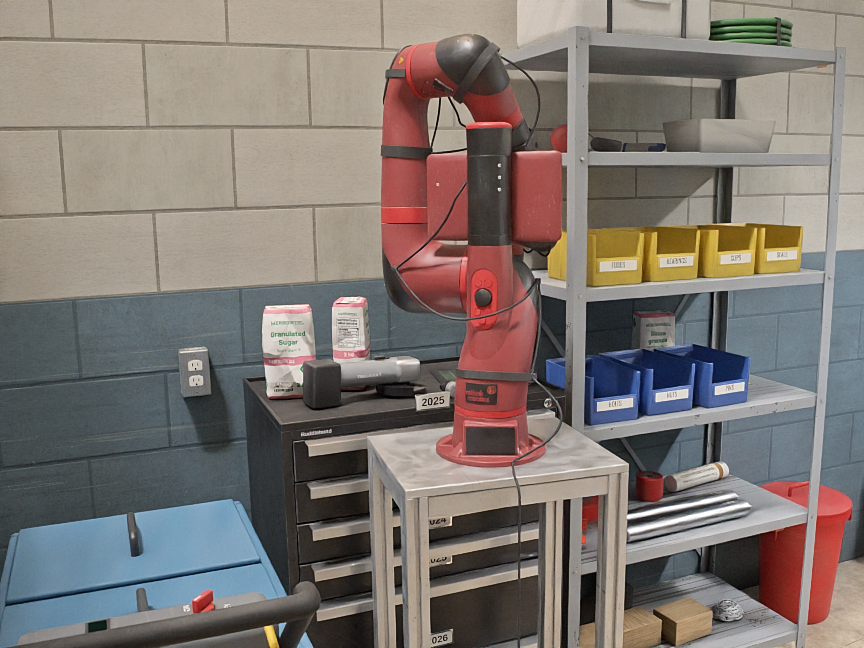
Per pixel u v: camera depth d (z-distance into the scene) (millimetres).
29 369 1967
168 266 2052
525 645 2013
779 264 2250
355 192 2201
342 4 2109
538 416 1918
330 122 2146
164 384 2094
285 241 2152
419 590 1444
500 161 1474
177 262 2058
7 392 1956
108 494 2083
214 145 2047
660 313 2455
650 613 2439
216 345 2127
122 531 1633
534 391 2000
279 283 2163
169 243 2044
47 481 2022
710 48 2008
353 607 1818
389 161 1616
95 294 1998
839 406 3006
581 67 1880
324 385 1863
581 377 2010
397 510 1855
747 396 2337
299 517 1774
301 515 1775
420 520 1415
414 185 1613
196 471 2158
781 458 2935
